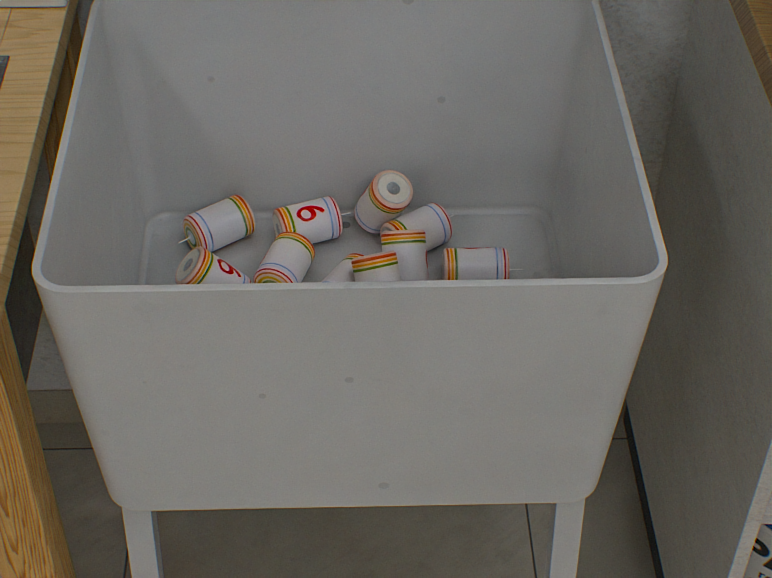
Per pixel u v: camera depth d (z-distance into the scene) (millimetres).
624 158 1330
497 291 1174
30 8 1481
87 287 1164
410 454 1347
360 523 2040
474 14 1536
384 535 2025
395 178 1625
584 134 1517
